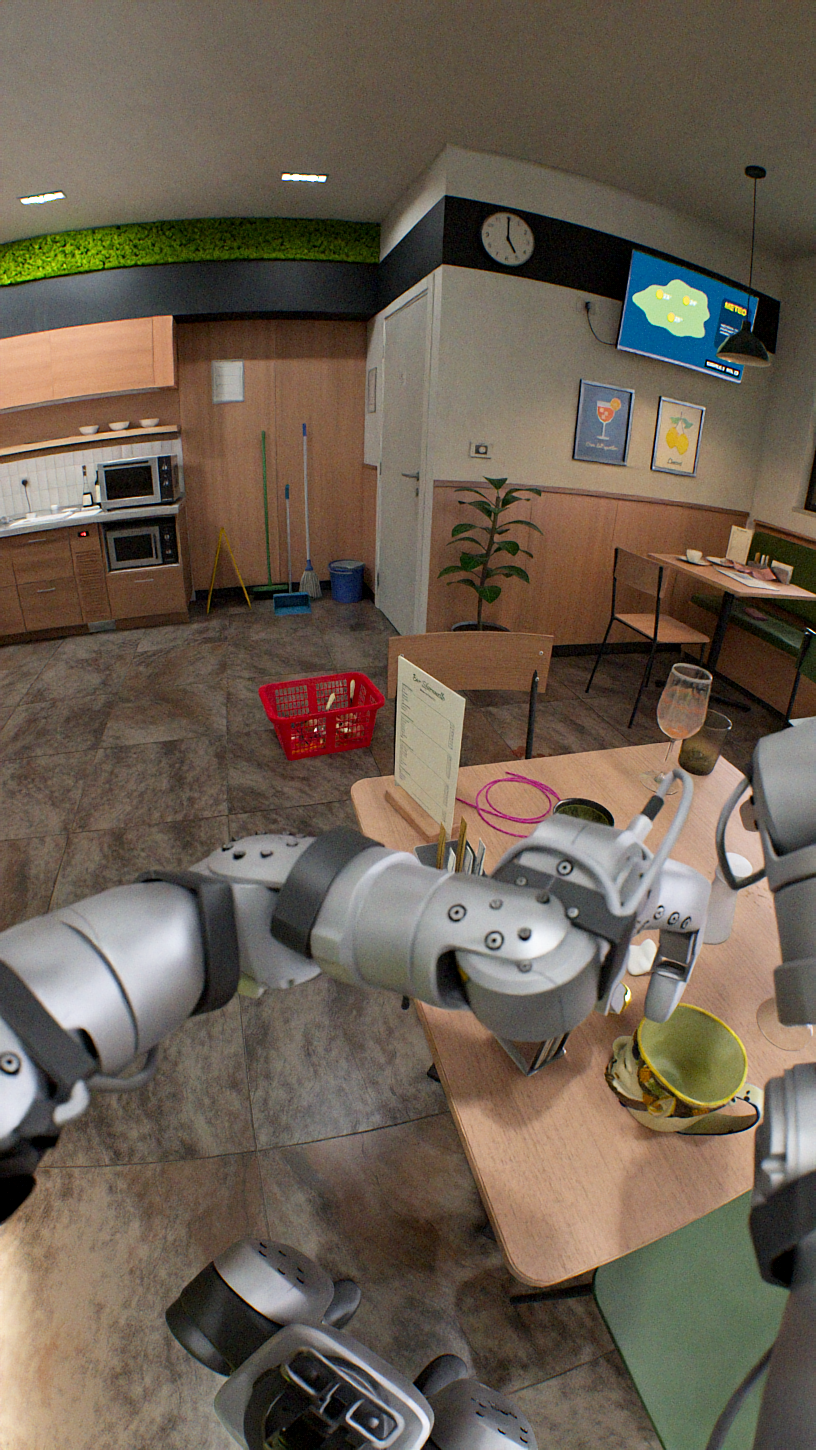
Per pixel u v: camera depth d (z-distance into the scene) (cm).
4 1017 12.6
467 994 21.9
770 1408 6.6
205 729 249.1
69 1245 75.0
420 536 291.8
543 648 132.4
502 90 126.9
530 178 188.1
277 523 409.8
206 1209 87.1
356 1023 129.1
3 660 321.4
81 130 129.8
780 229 190.5
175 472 343.4
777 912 18.3
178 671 304.4
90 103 112.9
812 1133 12.3
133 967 17.9
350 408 377.0
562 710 276.8
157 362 298.2
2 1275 65.8
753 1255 47.8
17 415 309.4
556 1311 71.6
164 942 19.6
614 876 21.7
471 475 268.3
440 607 302.6
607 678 314.9
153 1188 89.1
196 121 142.8
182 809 198.6
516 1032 20.1
